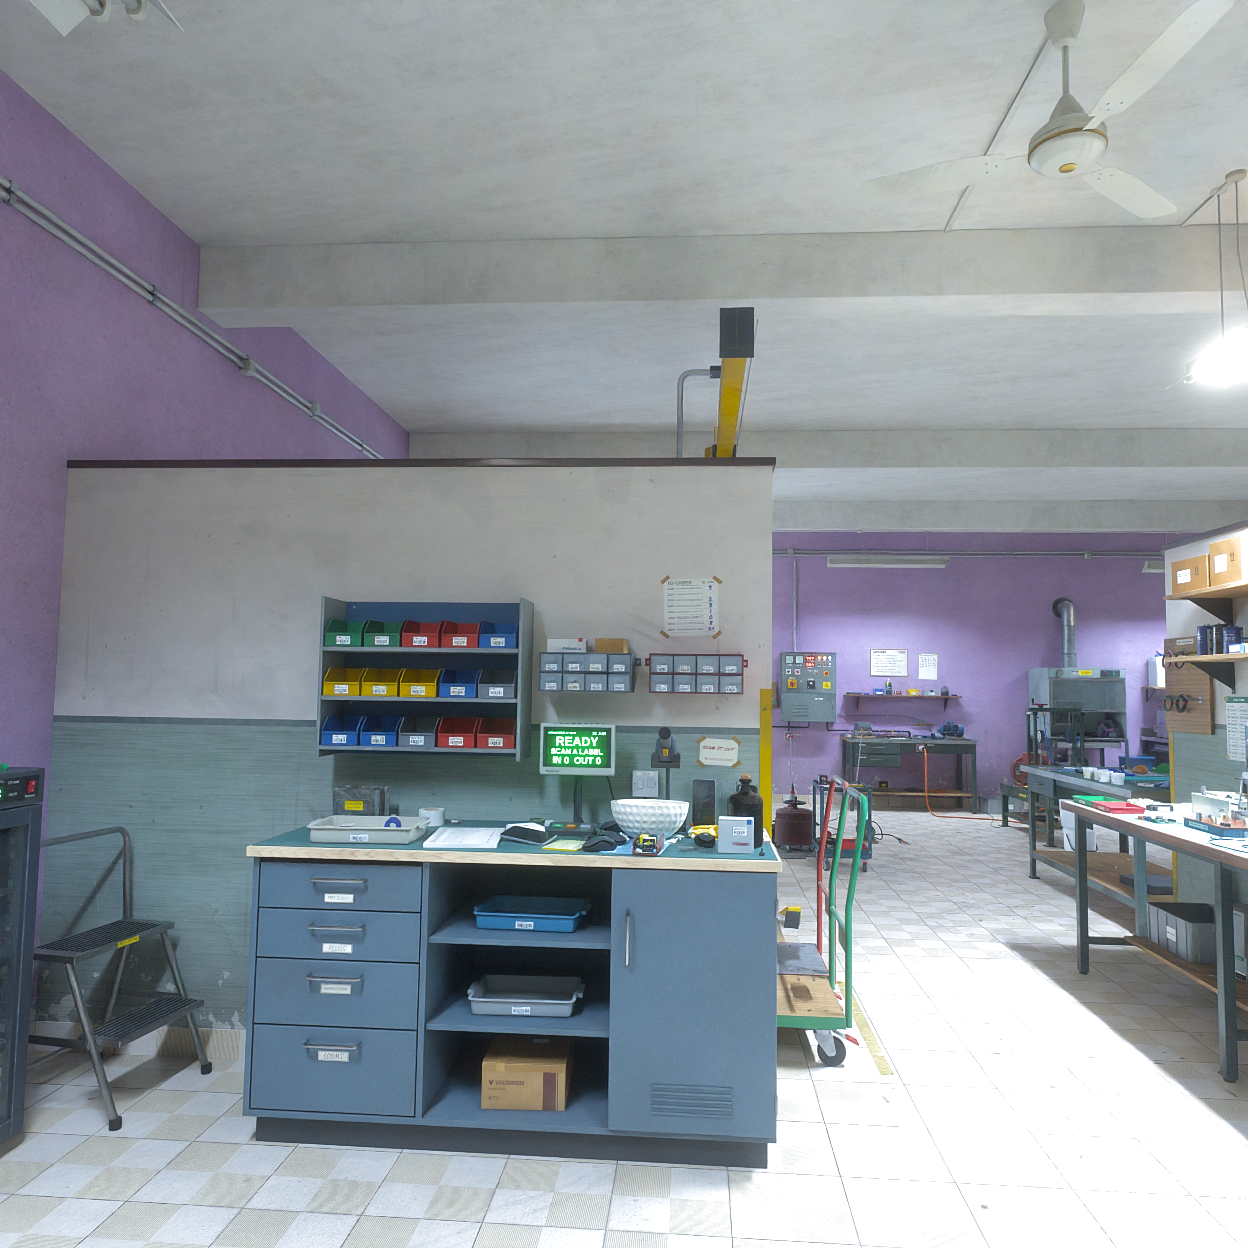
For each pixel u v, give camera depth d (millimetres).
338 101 3168
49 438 3269
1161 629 10428
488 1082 2591
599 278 4084
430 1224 2210
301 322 4360
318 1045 2529
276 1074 2563
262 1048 2572
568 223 3978
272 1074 2564
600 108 3185
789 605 10762
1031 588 10569
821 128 3279
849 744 10298
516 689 3015
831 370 5751
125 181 3686
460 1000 2750
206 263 4230
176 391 4060
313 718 3230
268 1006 2579
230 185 3714
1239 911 3605
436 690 3007
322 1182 2389
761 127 3279
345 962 2572
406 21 2781
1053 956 4552
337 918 2583
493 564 3223
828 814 4055
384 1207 2279
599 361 5654
